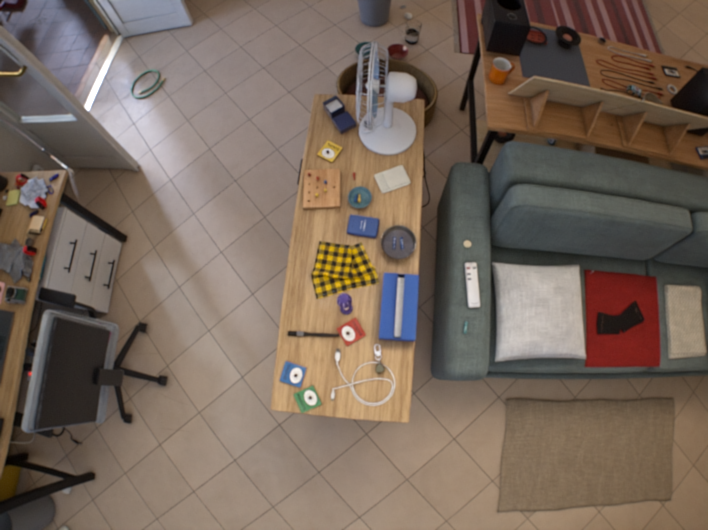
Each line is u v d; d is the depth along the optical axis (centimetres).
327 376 131.7
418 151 152.9
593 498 181.0
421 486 187.7
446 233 170.0
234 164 236.0
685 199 141.1
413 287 134.0
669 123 145.7
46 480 185.6
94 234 192.3
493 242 168.0
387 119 145.5
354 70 238.1
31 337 208.8
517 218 143.1
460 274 154.5
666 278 168.6
